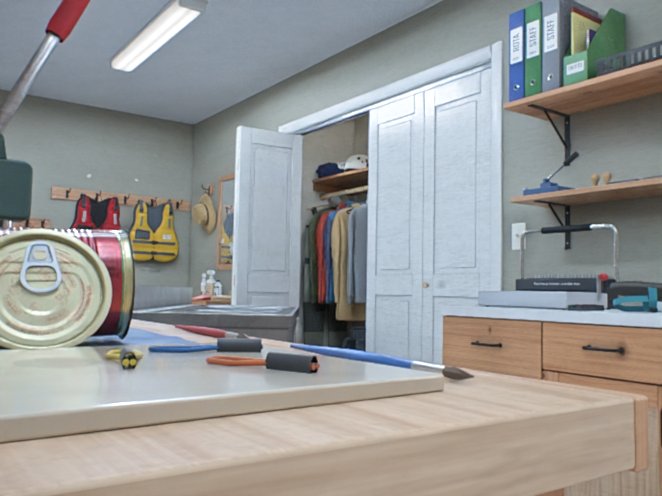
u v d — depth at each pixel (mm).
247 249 4069
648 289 1822
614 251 2191
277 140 4213
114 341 504
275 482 176
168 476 158
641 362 1689
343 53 3895
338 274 4233
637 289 1846
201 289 5107
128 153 5380
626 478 1713
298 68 4257
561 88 2290
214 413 219
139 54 3904
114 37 3795
